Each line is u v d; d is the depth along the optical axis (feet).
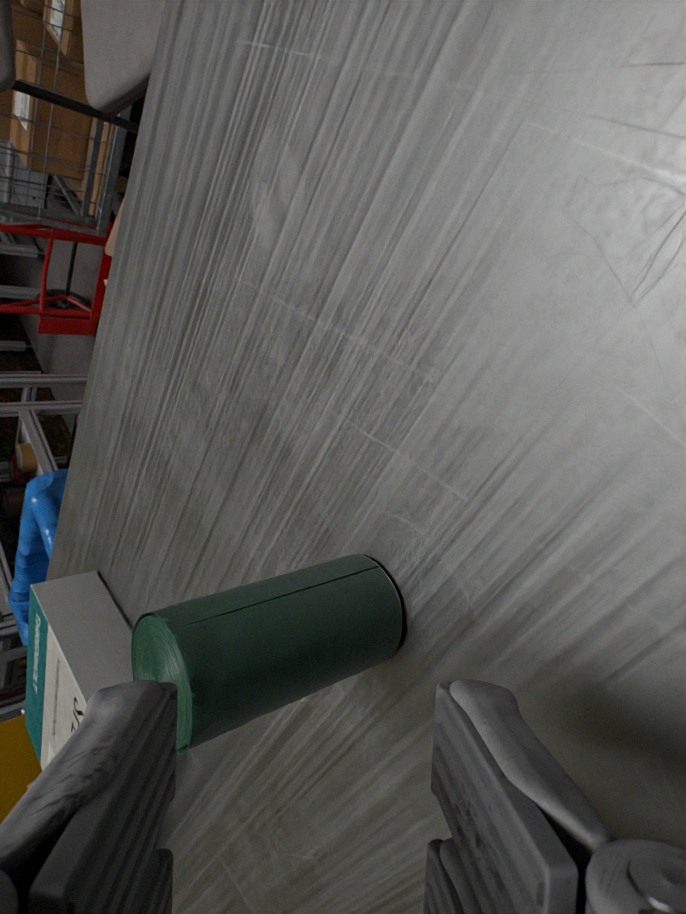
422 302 0.483
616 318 0.371
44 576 4.842
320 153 0.554
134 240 0.868
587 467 0.395
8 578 5.805
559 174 0.388
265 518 0.690
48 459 7.059
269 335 0.645
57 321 7.897
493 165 0.422
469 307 0.450
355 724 0.607
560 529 0.414
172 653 0.410
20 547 4.523
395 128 0.485
